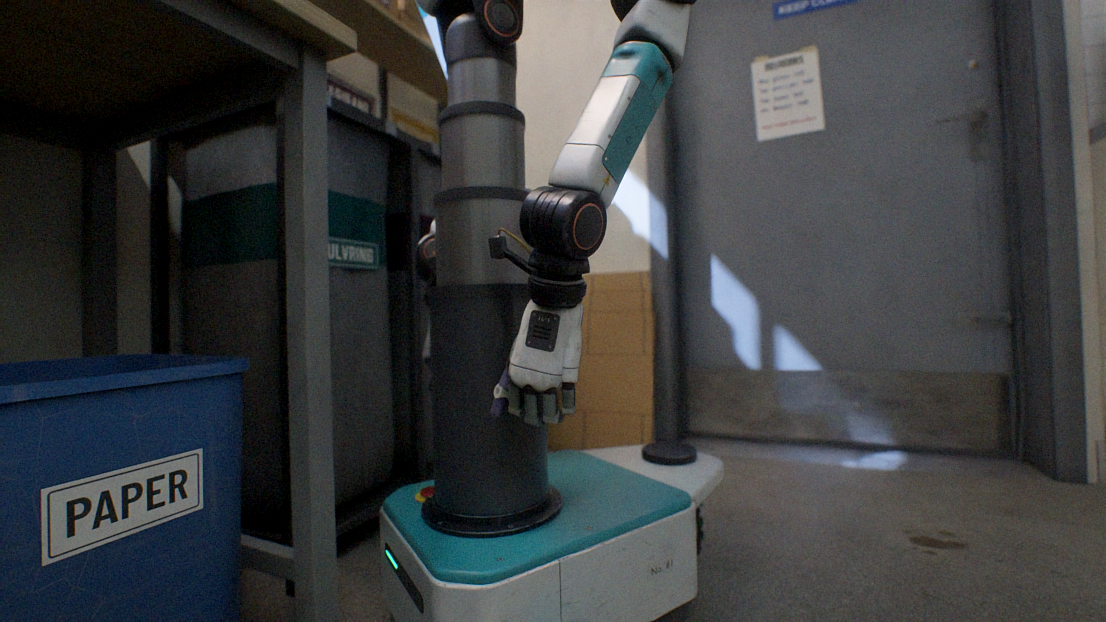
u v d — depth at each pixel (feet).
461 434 1.948
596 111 1.670
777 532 3.308
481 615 1.590
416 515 2.090
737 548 3.114
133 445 1.586
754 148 5.484
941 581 2.637
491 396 1.940
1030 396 4.294
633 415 5.105
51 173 2.881
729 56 5.599
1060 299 3.950
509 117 2.086
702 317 5.711
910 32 4.863
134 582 1.581
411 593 1.833
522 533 1.897
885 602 2.478
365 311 3.432
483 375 1.938
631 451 2.978
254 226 2.976
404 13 4.955
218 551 1.842
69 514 1.427
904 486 4.011
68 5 1.809
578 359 1.690
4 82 2.368
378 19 4.488
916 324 4.833
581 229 1.560
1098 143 3.798
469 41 2.067
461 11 2.305
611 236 5.643
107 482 1.516
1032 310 4.221
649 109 1.711
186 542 1.734
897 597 2.515
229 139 3.087
